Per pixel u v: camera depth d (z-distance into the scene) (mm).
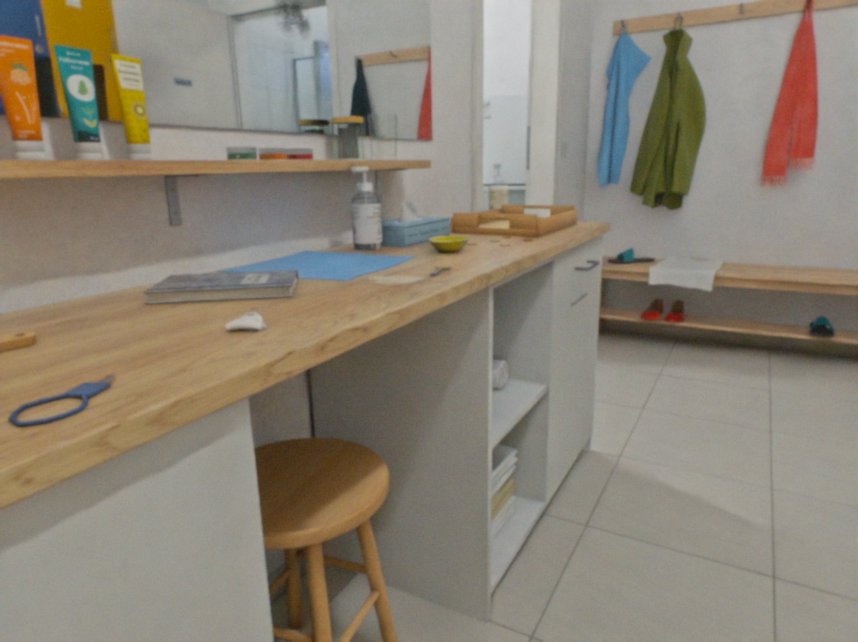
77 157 834
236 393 549
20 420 451
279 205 1263
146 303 833
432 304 872
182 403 497
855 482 1833
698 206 3161
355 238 1324
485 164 3576
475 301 1129
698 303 3273
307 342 637
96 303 849
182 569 541
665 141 3012
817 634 1253
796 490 1795
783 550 1522
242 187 1168
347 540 1457
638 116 3203
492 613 1327
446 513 1284
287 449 1150
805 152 2815
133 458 485
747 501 1741
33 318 769
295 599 1257
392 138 1616
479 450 1204
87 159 831
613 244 3423
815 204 2907
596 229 1715
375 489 1000
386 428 1312
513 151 3472
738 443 2099
